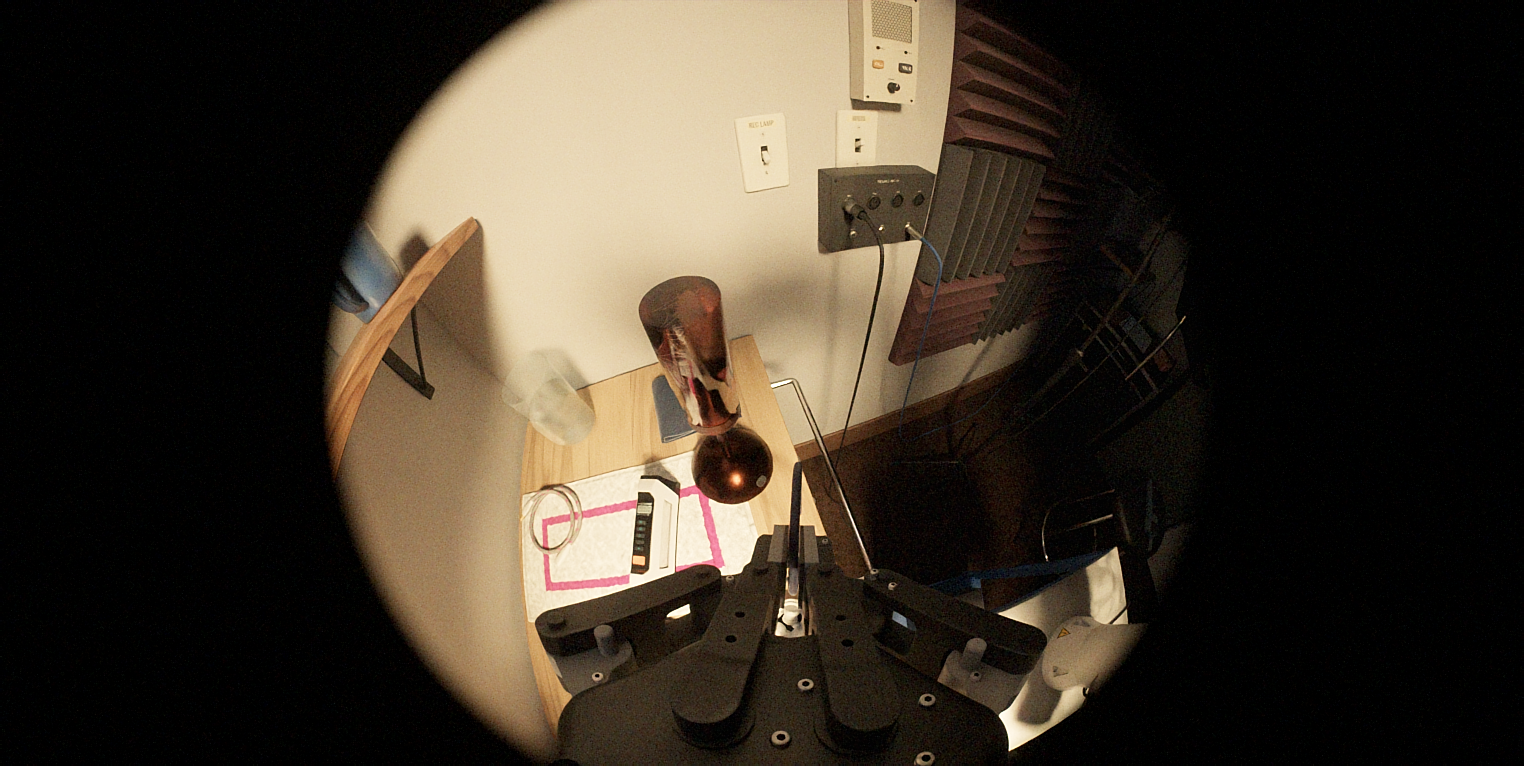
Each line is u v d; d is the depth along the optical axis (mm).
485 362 441
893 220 430
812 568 89
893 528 1118
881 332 755
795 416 988
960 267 583
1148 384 661
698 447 455
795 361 751
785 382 550
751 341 598
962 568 970
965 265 570
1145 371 670
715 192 373
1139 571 643
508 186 249
